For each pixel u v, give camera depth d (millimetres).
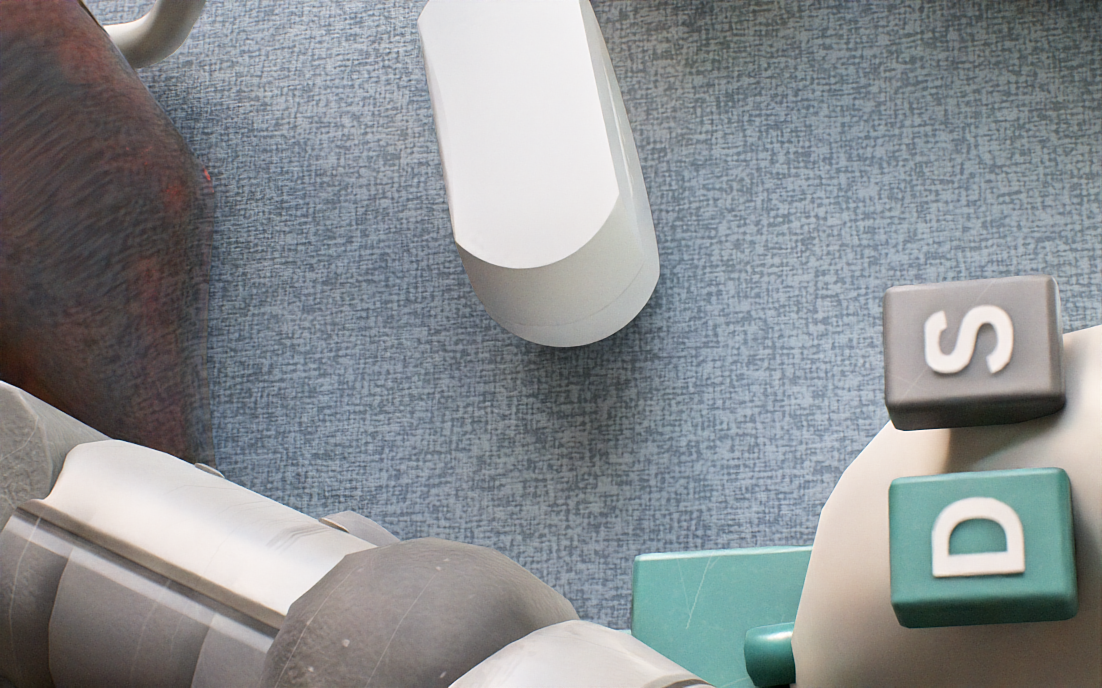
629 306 382
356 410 414
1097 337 238
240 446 416
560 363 408
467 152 376
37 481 164
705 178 417
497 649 148
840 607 253
